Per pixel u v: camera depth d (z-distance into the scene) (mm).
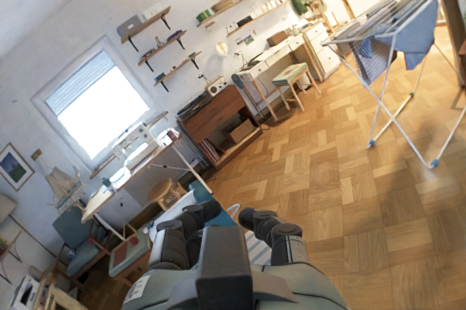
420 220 1059
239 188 2386
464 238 816
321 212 1569
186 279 82
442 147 1265
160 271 89
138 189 2887
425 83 1817
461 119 1284
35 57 2162
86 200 2779
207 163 3271
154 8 2372
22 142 2313
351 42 1186
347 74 2922
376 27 961
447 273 771
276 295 67
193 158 3200
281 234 146
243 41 3071
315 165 1982
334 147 2005
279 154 2440
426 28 1077
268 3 3059
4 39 1702
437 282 777
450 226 911
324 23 3014
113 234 3009
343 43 1297
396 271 957
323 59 3045
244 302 56
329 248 1318
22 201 2437
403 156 1451
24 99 2221
